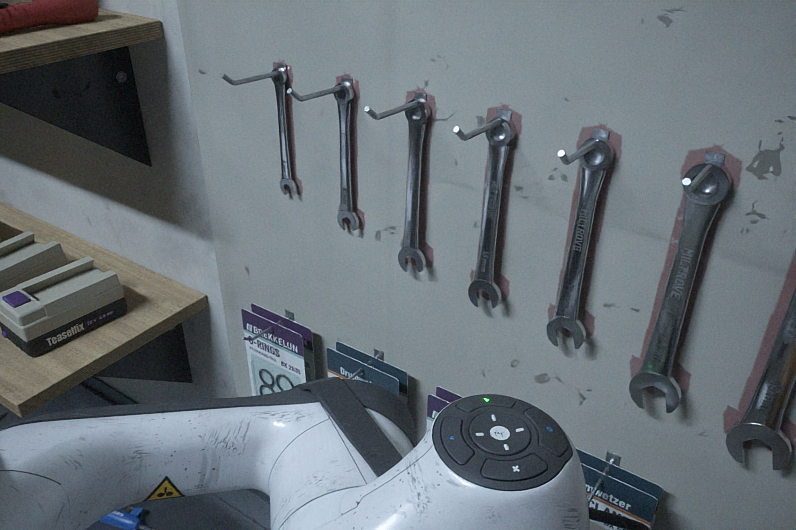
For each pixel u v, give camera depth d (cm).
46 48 66.9
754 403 50.9
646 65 46.5
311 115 66.0
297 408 43.8
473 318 65.0
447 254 63.6
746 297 49.3
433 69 56.1
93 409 41.2
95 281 85.9
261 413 43.5
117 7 79.9
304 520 37.0
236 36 67.3
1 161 113.5
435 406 68.6
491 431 35.6
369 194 66.0
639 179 50.1
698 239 48.4
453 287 64.8
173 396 114.0
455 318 66.4
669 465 59.3
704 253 49.6
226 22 67.3
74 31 70.7
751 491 55.7
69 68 76.4
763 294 48.5
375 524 34.6
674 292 50.7
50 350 84.0
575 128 51.2
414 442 44.8
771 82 42.7
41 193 110.3
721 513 58.3
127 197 96.1
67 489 36.9
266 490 44.9
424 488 34.3
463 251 62.3
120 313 89.7
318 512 36.9
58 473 36.5
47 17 70.9
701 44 44.1
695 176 47.5
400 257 65.1
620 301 55.2
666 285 51.0
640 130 48.6
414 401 75.1
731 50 43.3
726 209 47.5
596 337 58.0
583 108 50.3
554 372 62.2
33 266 91.7
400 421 44.4
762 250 47.3
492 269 59.6
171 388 113.2
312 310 78.7
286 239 76.0
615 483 59.3
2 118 107.1
